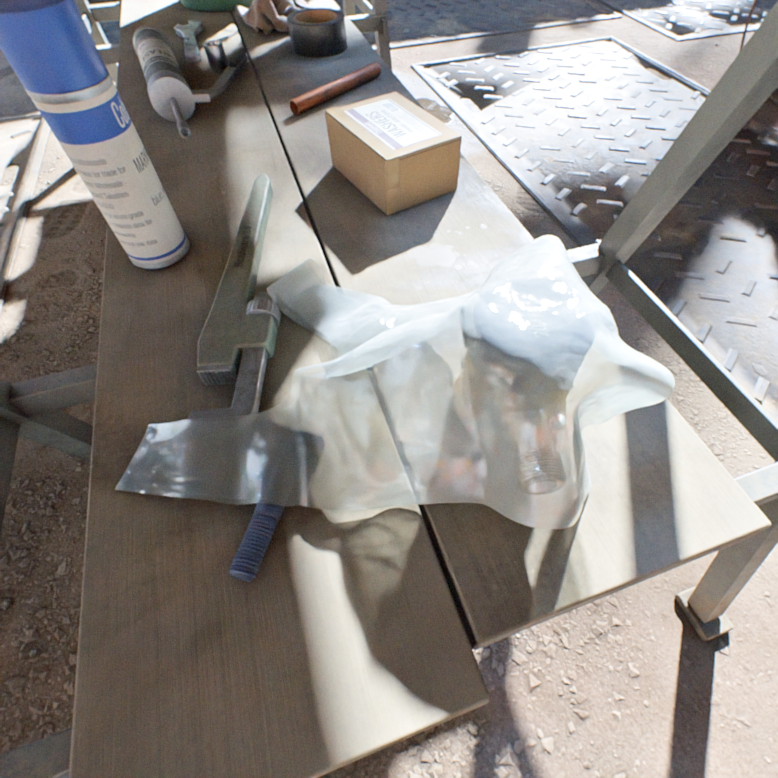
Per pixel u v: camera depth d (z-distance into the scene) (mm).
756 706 553
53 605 625
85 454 598
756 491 389
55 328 933
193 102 703
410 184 547
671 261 1038
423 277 495
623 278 575
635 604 620
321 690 276
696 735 537
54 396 465
